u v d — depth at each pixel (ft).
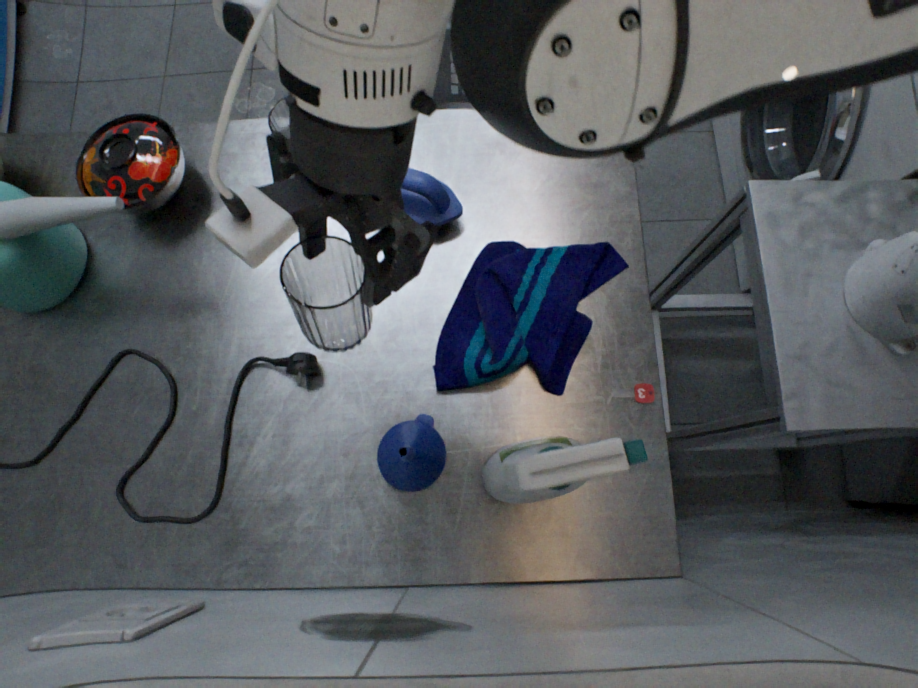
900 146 3.232
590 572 2.061
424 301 2.320
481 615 1.600
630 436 2.173
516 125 0.694
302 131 1.053
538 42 0.588
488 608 1.684
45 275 2.176
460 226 2.396
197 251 2.393
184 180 2.475
